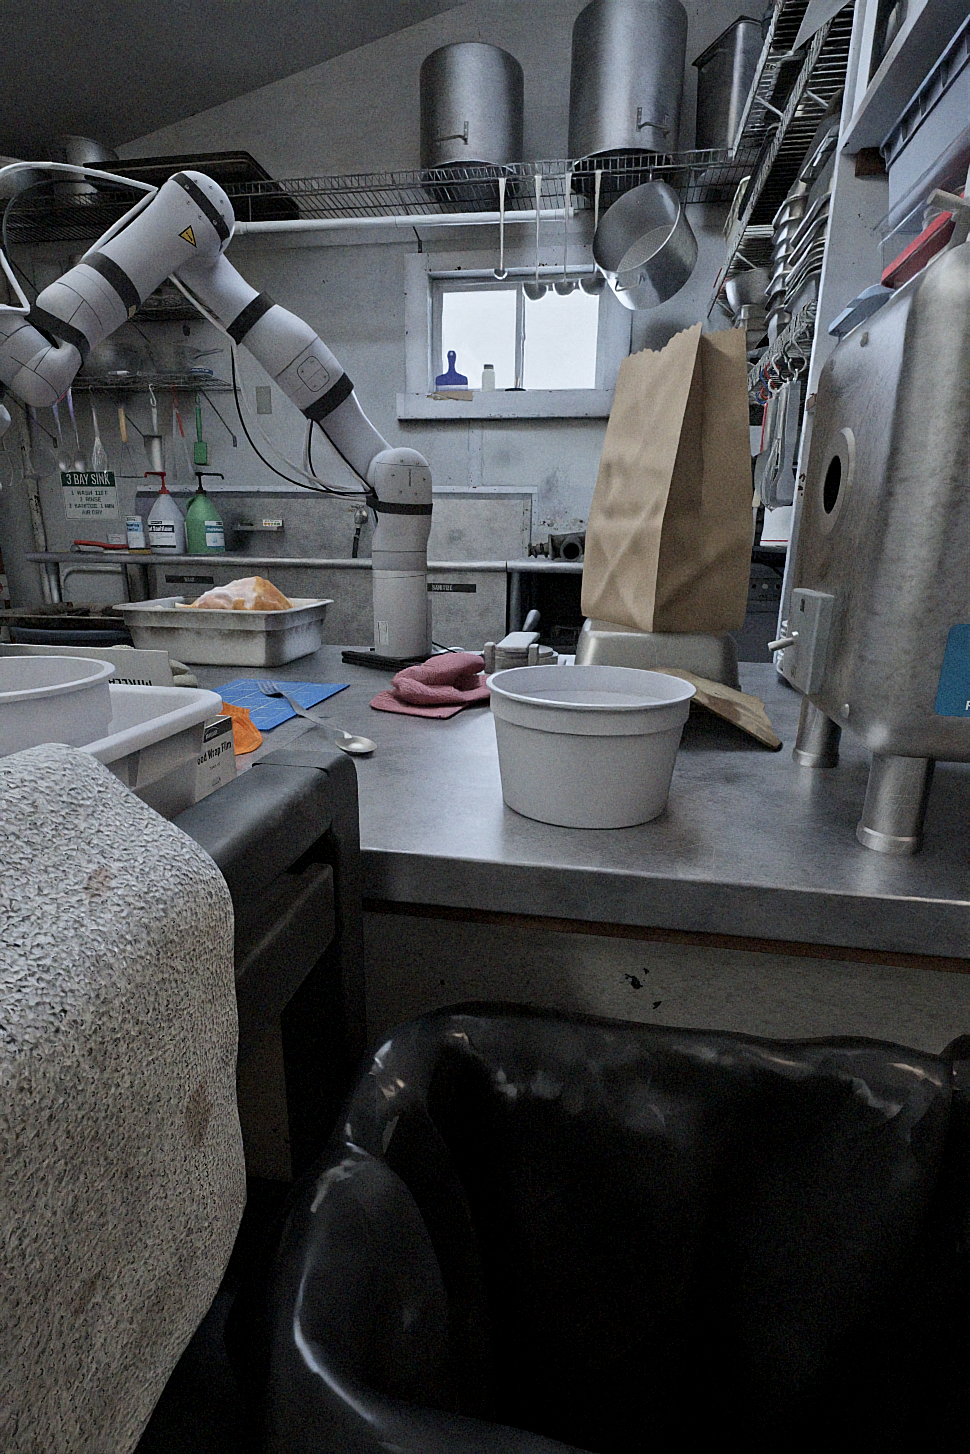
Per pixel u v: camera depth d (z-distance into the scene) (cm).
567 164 253.1
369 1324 33.7
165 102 283.0
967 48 74.4
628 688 67.2
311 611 130.6
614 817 56.0
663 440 94.7
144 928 25.6
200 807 36.9
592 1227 47.9
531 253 284.0
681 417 91.0
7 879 23.2
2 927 22.0
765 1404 46.9
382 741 79.6
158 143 298.6
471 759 73.6
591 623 106.3
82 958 22.9
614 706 51.9
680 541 95.0
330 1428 26.2
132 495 341.6
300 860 46.8
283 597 127.5
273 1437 27.0
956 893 46.9
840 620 54.9
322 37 268.4
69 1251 22.7
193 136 295.6
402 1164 42.2
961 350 42.9
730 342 91.9
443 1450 25.9
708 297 279.3
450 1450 26.0
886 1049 45.5
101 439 336.9
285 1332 29.2
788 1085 45.7
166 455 333.5
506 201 274.0
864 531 50.9
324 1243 33.5
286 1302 30.4
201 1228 29.1
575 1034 48.9
